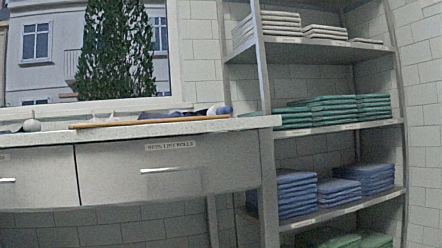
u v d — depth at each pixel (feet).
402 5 4.495
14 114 3.938
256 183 2.899
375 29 5.203
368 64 5.497
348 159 5.780
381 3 4.950
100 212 4.336
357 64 5.783
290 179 4.051
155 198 2.603
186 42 4.909
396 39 4.757
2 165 2.195
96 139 2.404
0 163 2.190
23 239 3.899
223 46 5.005
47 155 2.337
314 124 4.485
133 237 4.461
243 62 5.036
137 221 4.506
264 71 3.823
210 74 5.002
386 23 4.921
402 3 4.485
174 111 4.026
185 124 2.641
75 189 2.394
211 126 2.710
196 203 4.805
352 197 4.406
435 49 3.994
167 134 2.589
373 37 5.282
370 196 4.519
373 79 5.411
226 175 2.812
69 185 2.380
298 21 4.257
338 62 5.505
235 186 2.833
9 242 3.811
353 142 5.845
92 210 4.300
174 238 4.657
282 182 4.010
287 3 5.558
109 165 2.501
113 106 4.740
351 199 4.371
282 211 4.014
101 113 4.371
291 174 4.280
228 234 4.934
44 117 4.093
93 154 2.464
